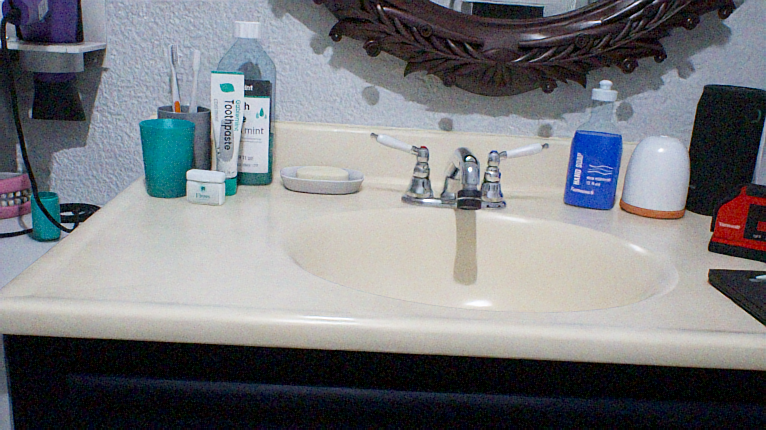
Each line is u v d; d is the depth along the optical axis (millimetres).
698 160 1106
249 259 802
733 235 924
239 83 1014
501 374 700
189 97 1164
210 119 1095
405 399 686
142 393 674
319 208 1014
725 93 1066
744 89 1094
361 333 659
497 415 691
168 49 1099
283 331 657
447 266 1051
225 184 1038
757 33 1160
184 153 1001
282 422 694
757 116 1062
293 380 695
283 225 929
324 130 1163
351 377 697
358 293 730
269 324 655
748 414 701
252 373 693
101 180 1198
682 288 805
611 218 1066
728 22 1154
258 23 1059
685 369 704
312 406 683
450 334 662
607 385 707
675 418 697
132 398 675
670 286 812
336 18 1136
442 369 697
